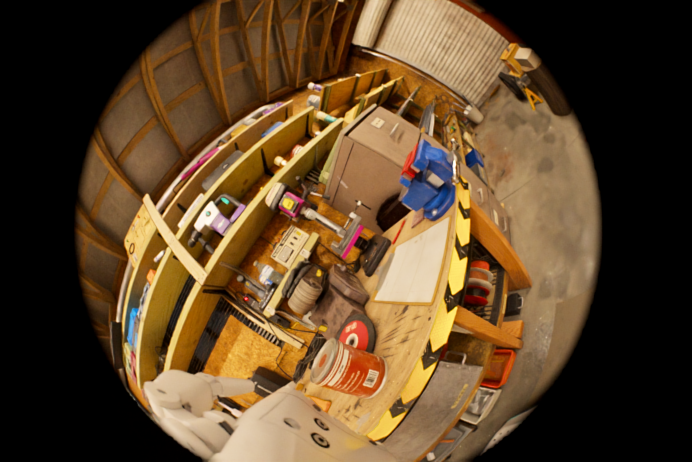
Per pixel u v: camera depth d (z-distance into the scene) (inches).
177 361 15.43
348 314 19.21
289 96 65.89
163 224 23.11
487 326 10.81
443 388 10.73
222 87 33.95
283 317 34.02
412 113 85.48
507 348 13.36
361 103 43.86
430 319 9.37
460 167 29.92
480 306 20.96
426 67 62.51
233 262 32.09
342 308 20.12
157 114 20.07
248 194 42.86
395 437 7.26
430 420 8.43
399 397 6.57
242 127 39.01
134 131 14.74
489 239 17.45
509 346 11.43
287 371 28.91
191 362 23.05
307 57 66.17
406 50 57.83
